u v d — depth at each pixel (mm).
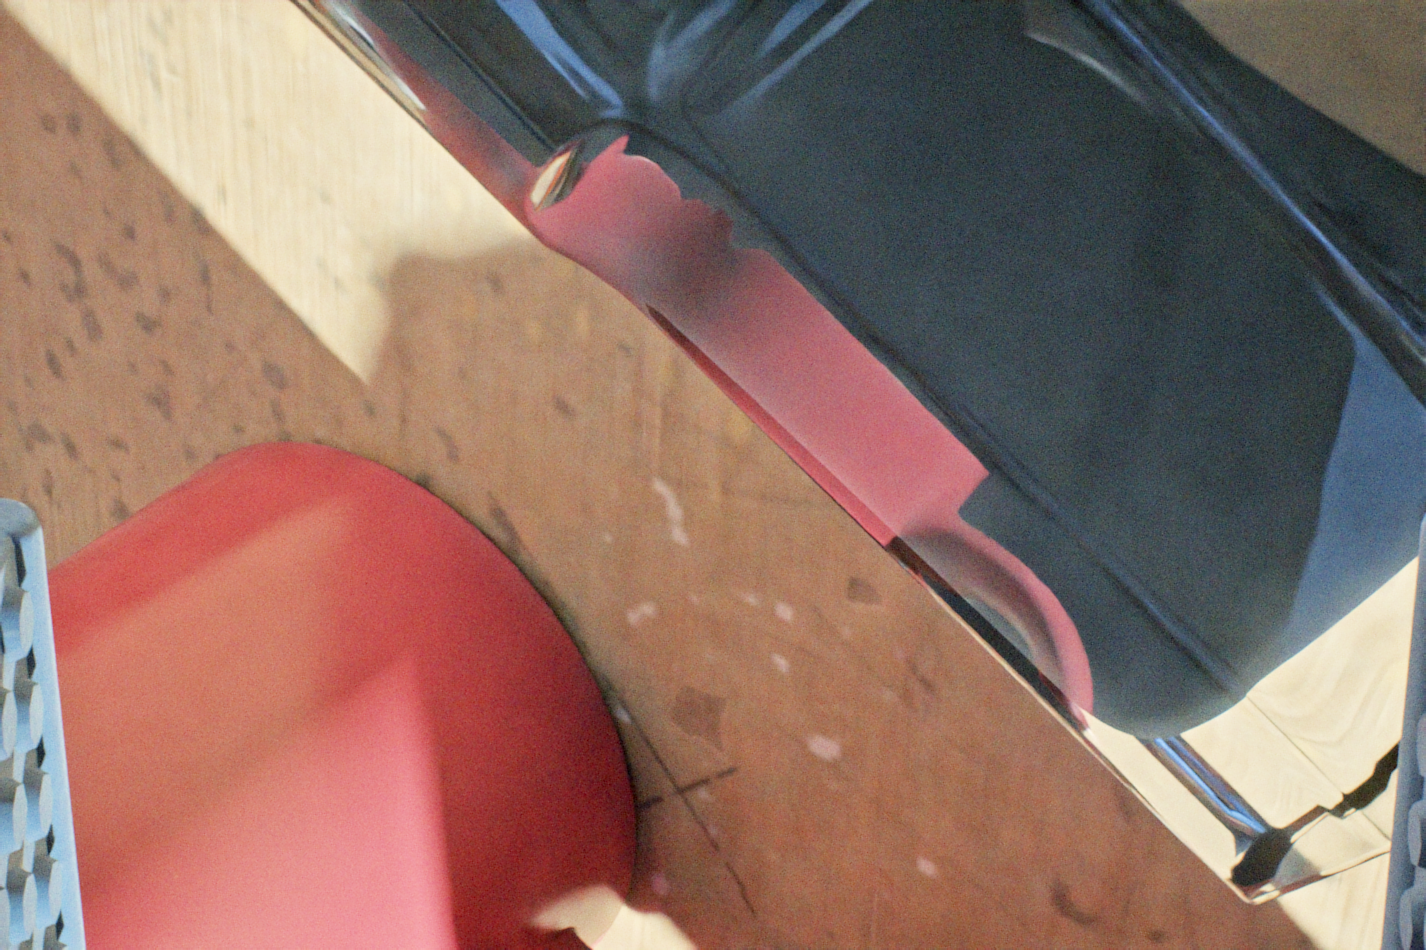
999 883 411
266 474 440
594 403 414
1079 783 395
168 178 442
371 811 408
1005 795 403
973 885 414
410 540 430
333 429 446
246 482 439
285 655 412
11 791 138
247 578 420
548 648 431
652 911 453
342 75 413
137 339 461
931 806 412
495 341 419
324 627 417
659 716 434
